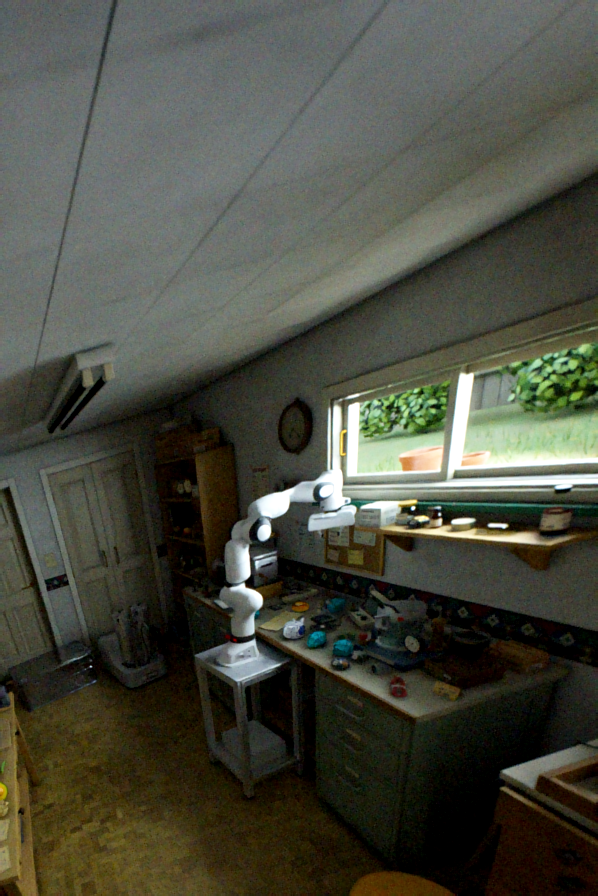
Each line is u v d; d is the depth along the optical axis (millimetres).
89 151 471
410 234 1073
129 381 1973
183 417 3286
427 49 470
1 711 2447
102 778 2775
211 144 519
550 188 1041
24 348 1070
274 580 2560
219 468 2980
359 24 411
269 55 416
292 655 1962
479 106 607
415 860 1711
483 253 1291
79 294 842
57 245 643
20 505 3841
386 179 743
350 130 574
